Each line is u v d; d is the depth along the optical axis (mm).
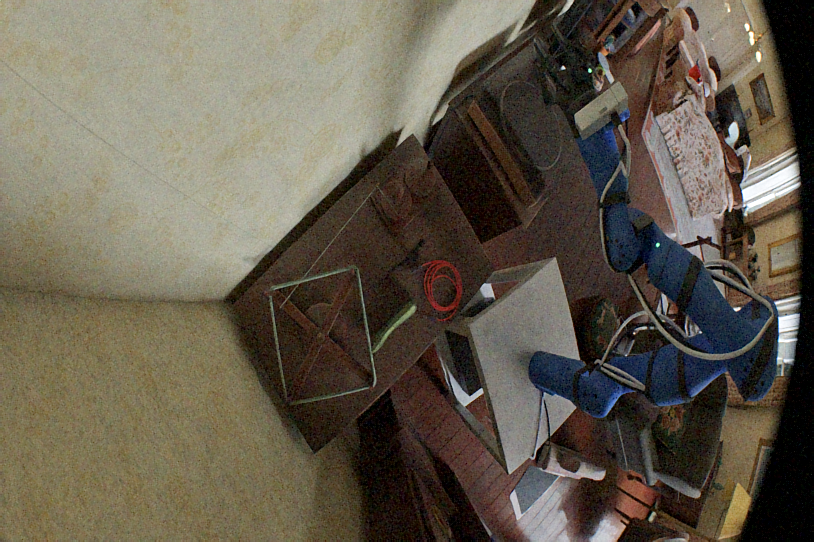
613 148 283
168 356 410
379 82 531
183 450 322
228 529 302
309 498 579
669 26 1991
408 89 652
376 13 360
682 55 1580
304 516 509
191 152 298
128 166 220
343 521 637
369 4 335
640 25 921
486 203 964
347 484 830
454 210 787
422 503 657
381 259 764
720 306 98
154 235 332
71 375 173
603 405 365
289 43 298
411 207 760
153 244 342
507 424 663
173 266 429
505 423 663
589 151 316
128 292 349
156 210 306
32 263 130
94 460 153
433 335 737
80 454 135
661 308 1266
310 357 677
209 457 371
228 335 694
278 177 523
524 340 698
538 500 1268
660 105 1695
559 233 1529
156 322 419
